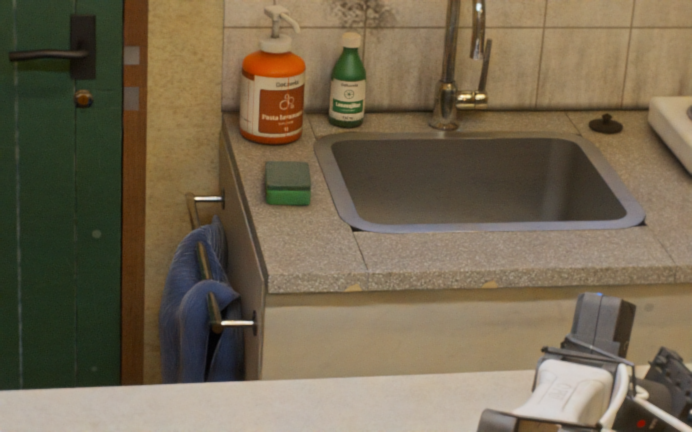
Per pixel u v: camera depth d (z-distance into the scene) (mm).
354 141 3000
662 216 2792
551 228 2725
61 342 3206
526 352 2686
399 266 2584
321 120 3070
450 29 3003
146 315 3211
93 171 3084
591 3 3098
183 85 3047
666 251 2681
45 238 3120
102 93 3030
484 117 3124
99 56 3003
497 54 3108
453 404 2467
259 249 2626
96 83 3021
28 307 3168
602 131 3085
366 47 3065
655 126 3062
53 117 3033
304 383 2495
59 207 3101
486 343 2669
